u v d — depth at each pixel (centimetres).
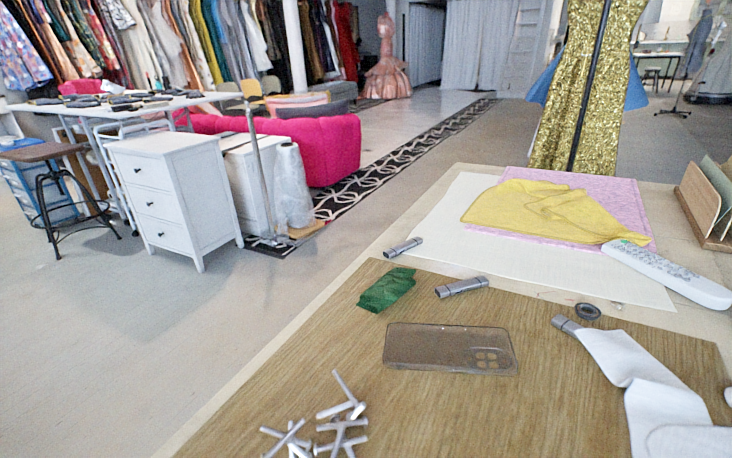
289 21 603.4
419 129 569.5
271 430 36.6
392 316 54.3
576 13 212.8
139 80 550.0
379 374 45.0
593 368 44.3
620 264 63.6
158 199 218.2
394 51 932.9
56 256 255.8
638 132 492.2
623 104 221.1
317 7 839.6
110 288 222.3
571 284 59.2
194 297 210.3
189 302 206.3
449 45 947.7
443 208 87.8
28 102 291.4
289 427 38.8
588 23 212.5
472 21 898.4
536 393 41.6
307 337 51.2
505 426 38.3
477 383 43.2
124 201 270.5
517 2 793.3
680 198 84.4
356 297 58.7
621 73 214.4
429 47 1119.9
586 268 63.0
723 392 40.6
